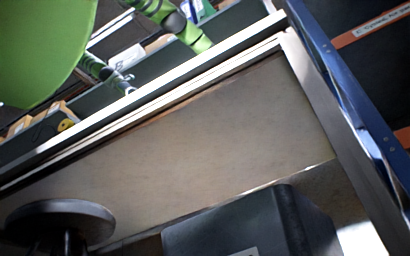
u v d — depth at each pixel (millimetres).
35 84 1033
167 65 1914
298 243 524
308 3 1237
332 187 1288
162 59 1874
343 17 1309
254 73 867
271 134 1099
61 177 1129
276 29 765
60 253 1571
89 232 1039
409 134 706
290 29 752
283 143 1152
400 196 981
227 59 814
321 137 1156
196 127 1014
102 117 922
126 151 1062
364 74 1063
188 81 850
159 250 1559
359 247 1135
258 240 556
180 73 835
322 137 1156
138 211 1419
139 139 1022
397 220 448
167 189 1300
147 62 1876
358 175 506
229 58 812
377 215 464
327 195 1283
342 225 1199
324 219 697
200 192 1359
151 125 977
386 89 1139
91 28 910
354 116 1240
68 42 931
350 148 541
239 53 802
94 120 935
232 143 1109
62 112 2098
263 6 1694
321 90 622
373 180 491
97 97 2037
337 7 1268
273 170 1296
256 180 1343
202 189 1340
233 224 596
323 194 1293
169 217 1512
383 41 962
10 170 1057
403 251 432
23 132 2196
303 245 524
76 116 2112
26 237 1005
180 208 1453
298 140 1150
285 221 547
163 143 1056
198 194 1370
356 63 1019
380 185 482
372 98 1168
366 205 478
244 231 578
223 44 804
